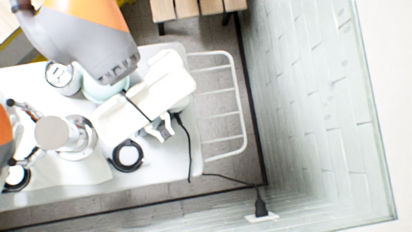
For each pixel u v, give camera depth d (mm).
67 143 1130
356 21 943
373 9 879
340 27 1039
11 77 1363
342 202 1206
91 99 1300
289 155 1672
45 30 848
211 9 1845
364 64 938
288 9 1394
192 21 2297
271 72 1733
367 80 937
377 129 930
